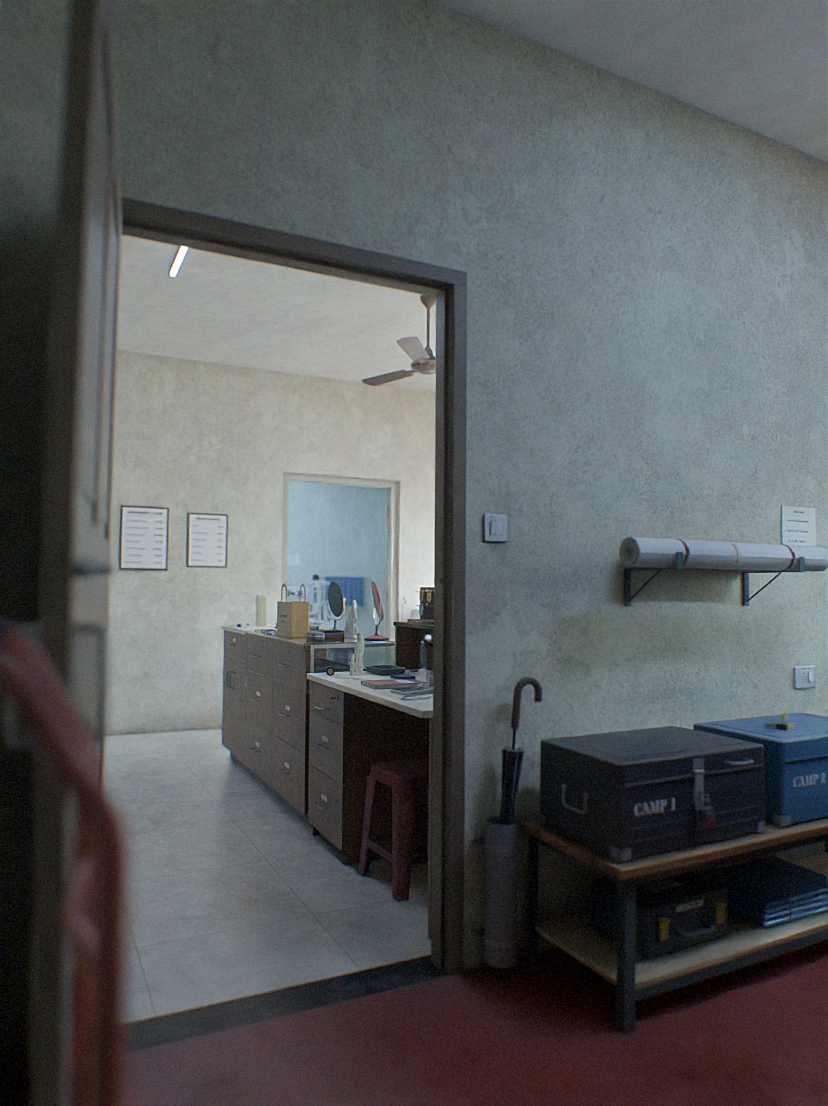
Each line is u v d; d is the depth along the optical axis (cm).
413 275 232.2
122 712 592.2
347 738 320.8
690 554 245.6
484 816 235.0
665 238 280.9
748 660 290.8
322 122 220.6
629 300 271.4
